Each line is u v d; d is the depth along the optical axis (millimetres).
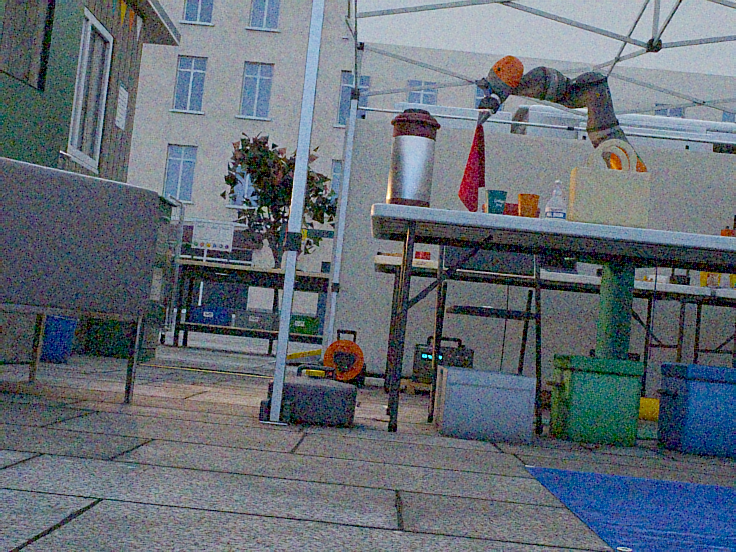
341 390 3089
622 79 6068
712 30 5781
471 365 5463
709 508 2124
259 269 9371
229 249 9996
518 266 4040
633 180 3165
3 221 2840
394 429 3125
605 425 3442
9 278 2860
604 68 6122
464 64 6138
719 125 7144
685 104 6064
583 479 2405
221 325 9486
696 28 5778
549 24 5864
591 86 4049
